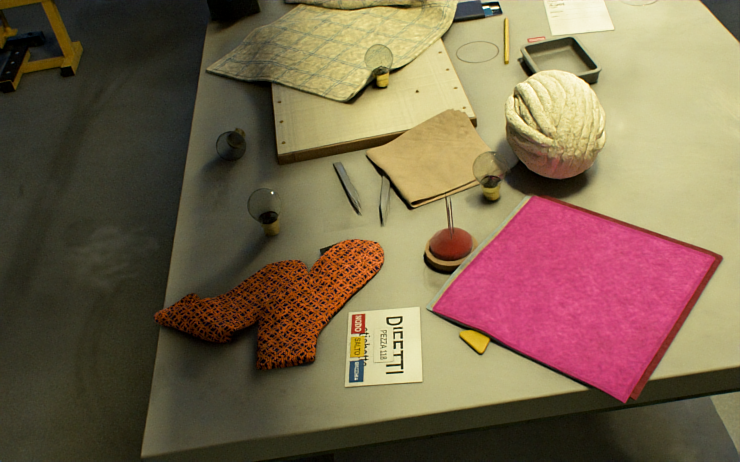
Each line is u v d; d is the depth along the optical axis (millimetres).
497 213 1048
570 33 1372
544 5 1464
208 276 1034
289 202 1127
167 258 2405
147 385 2038
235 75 1418
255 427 844
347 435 840
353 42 1409
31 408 2034
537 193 1067
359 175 1152
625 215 1011
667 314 873
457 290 937
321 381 878
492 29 1423
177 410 876
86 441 1931
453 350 885
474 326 893
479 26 1438
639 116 1165
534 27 1407
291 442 840
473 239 994
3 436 1979
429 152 1163
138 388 2035
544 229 1003
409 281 976
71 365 2128
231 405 870
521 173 1104
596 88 1236
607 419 1524
